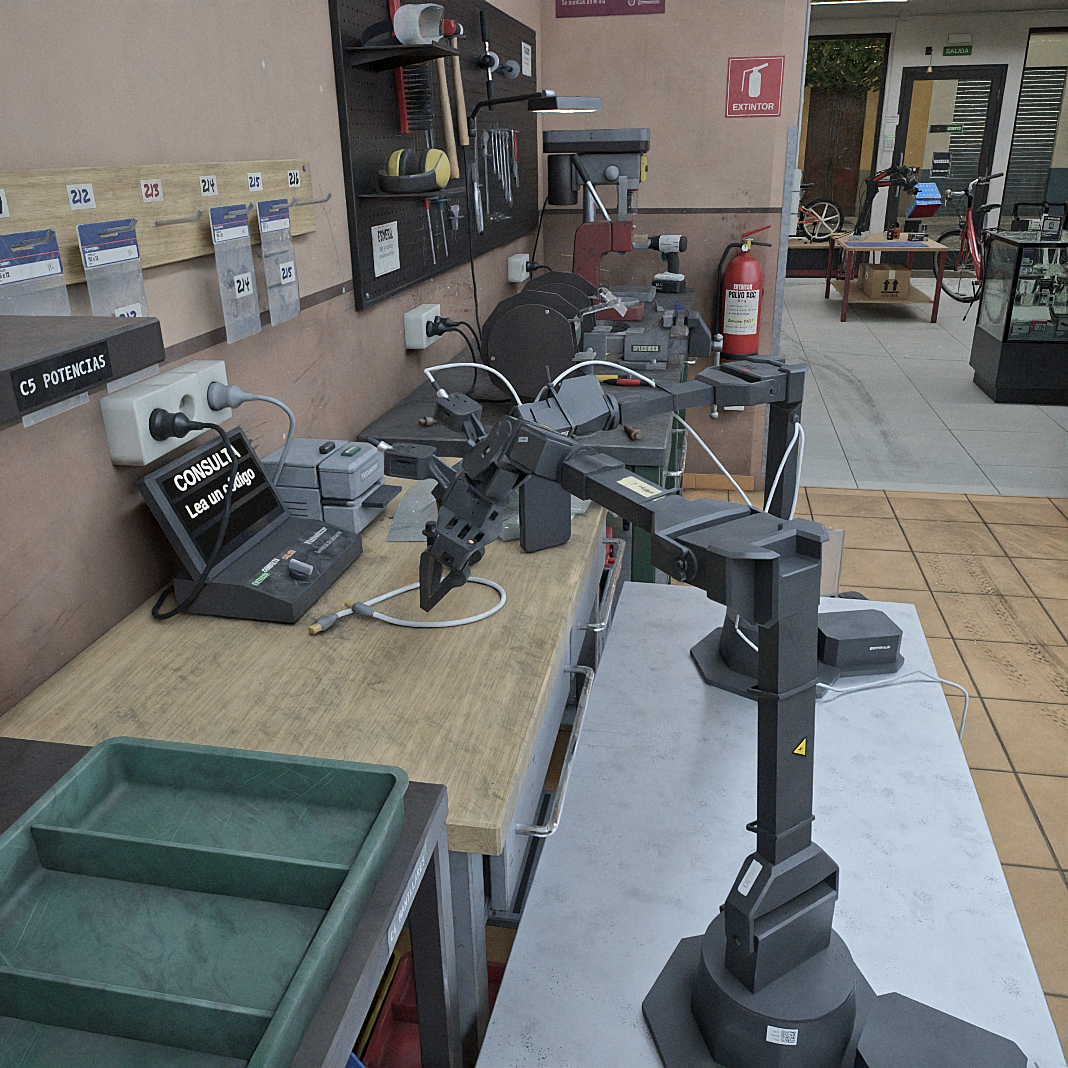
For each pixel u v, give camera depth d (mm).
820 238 10741
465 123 2403
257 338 1493
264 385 1525
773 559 638
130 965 565
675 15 3510
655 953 877
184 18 1242
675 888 953
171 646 1103
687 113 3630
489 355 1862
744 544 654
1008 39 9988
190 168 1241
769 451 1248
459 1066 833
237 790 705
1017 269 5133
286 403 1609
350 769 676
